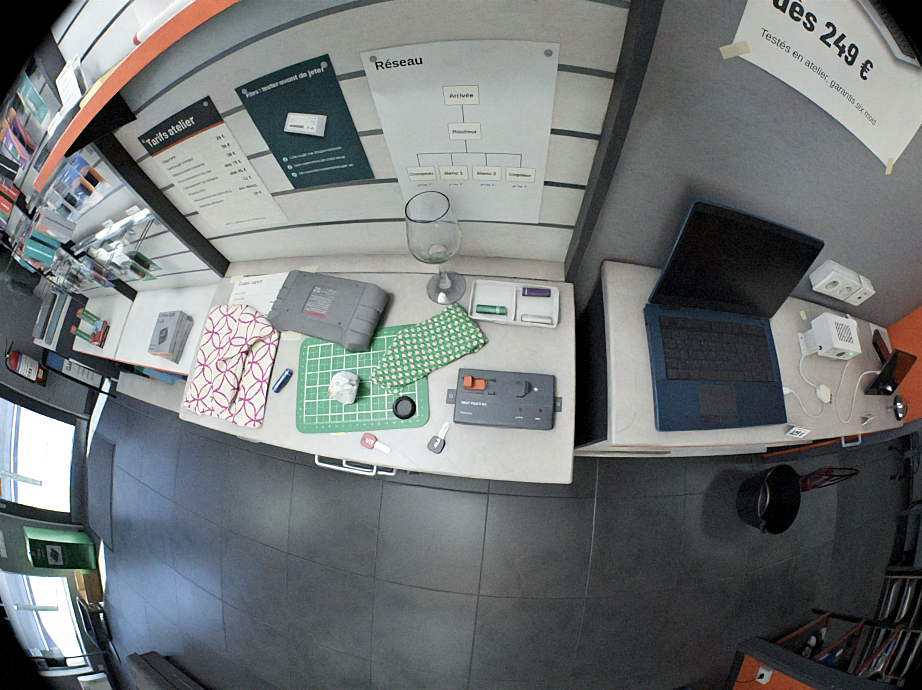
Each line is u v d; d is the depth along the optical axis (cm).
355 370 54.5
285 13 17.5
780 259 39.9
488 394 50.4
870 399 45.8
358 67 26.3
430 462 49.4
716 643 95.0
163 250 57.9
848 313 55.8
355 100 30.7
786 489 107.1
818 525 106.9
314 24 19.8
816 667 38.2
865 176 21.1
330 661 103.5
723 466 126.8
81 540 97.7
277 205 48.1
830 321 43.7
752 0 10.4
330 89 28.5
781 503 107.5
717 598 104.7
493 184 43.8
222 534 124.1
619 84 24.3
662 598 109.1
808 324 53.9
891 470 103.6
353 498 131.3
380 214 51.5
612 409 51.1
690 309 54.2
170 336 64.5
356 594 116.6
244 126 31.5
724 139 30.3
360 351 55.6
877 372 40.1
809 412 47.4
